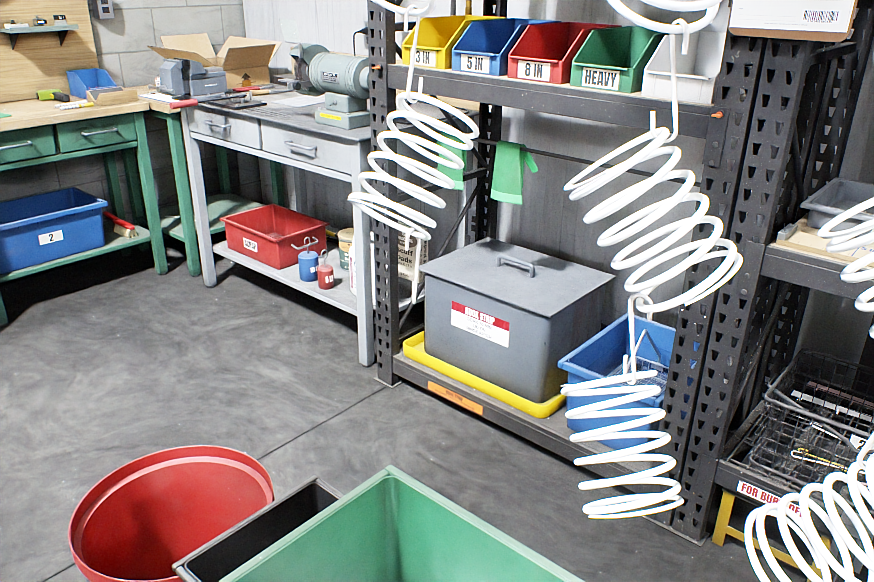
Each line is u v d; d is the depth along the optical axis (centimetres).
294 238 308.3
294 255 311.1
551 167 290.0
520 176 210.6
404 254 296.0
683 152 251.2
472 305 232.5
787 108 142.9
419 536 114.7
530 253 255.8
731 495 182.7
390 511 117.3
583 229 289.1
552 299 220.7
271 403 249.2
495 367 234.3
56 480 210.5
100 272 352.2
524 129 293.0
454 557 110.1
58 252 314.8
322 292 287.1
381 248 240.2
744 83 146.9
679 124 159.0
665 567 182.8
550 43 201.8
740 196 154.7
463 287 232.7
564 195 290.1
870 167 213.7
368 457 222.6
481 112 265.1
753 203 153.3
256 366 272.0
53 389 255.4
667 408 188.2
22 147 285.0
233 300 324.9
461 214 268.9
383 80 214.7
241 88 316.3
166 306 318.4
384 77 214.0
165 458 157.3
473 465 219.7
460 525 107.3
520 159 209.1
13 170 325.9
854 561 157.2
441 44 225.1
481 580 107.2
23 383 258.7
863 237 37.8
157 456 156.2
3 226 291.7
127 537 154.3
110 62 345.3
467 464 220.1
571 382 208.1
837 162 190.6
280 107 280.4
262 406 247.5
